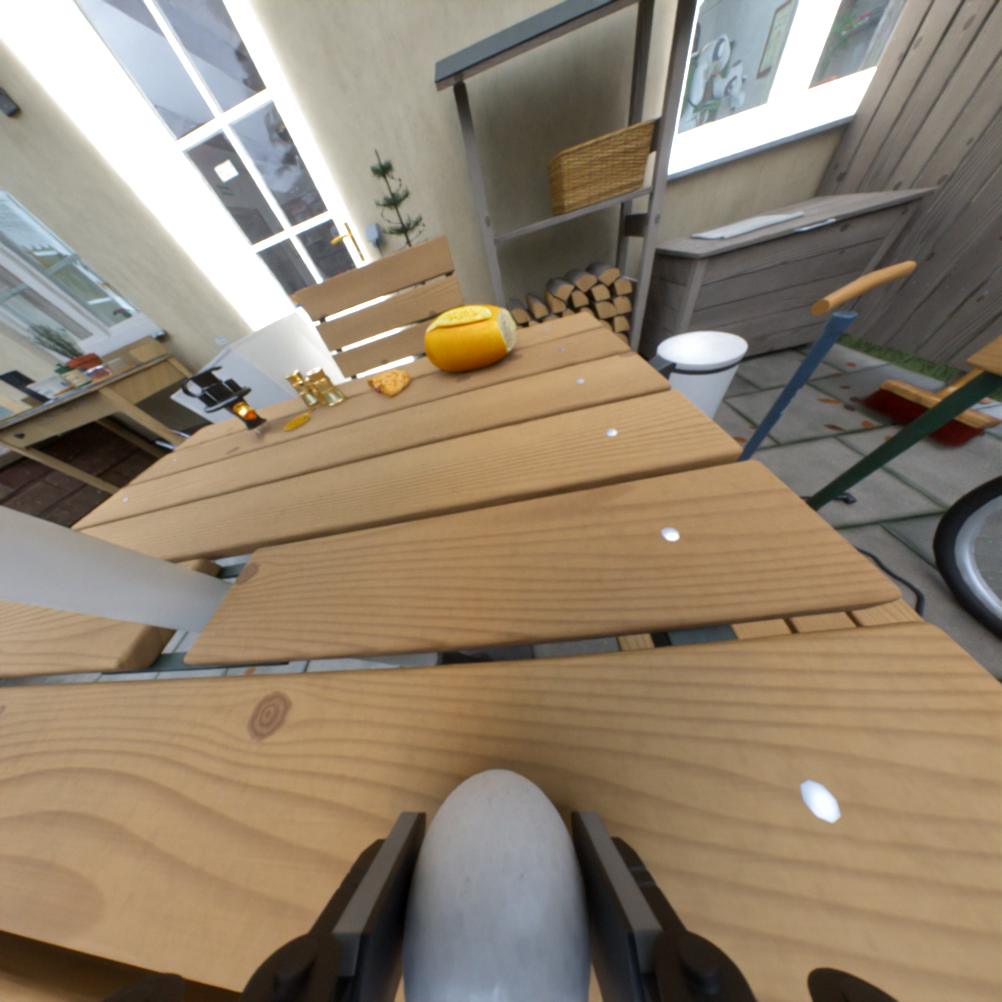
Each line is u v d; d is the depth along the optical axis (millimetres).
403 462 218
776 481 124
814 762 67
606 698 87
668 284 1235
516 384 262
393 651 120
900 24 870
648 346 1537
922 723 66
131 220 1207
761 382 1231
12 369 1710
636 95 933
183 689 129
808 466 881
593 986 54
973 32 746
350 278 600
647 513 131
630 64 950
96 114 1033
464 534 151
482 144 1092
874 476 800
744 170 1169
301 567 166
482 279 1478
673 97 777
